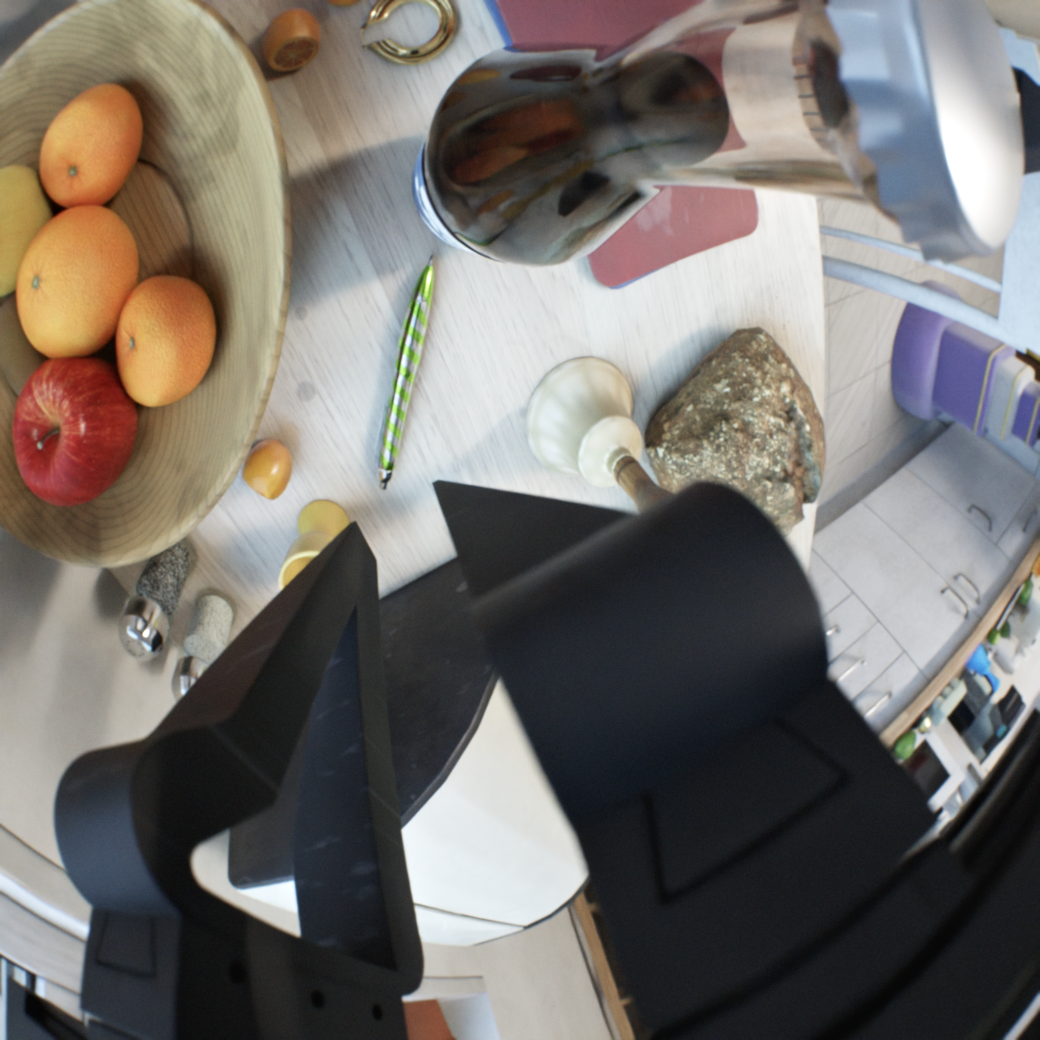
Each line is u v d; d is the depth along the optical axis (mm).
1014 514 1078
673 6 162
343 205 200
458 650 278
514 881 330
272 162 122
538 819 326
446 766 226
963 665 962
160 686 285
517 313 262
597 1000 888
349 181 194
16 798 106
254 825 230
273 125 114
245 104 111
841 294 1159
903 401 1437
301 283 215
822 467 307
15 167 66
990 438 1354
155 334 148
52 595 197
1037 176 154
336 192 195
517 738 290
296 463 269
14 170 65
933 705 944
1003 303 294
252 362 173
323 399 254
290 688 51
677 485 305
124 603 276
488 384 282
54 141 72
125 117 97
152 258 166
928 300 409
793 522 311
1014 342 297
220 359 193
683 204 240
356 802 59
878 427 1554
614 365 298
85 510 178
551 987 700
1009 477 1180
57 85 61
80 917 107
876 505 1462
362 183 197
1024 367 879
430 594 324
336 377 250
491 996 497
